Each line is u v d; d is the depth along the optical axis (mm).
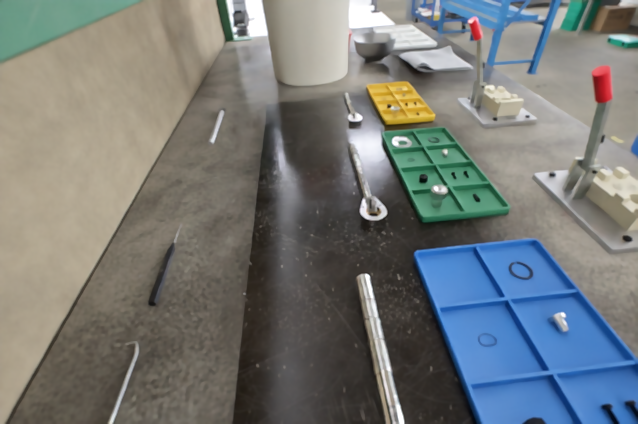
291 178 483
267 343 289
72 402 259
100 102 413
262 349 285
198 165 525
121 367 279
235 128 622
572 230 373
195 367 276
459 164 476
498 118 580
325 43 715
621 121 2331
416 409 243
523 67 3302
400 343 283
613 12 4058
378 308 310
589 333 277
